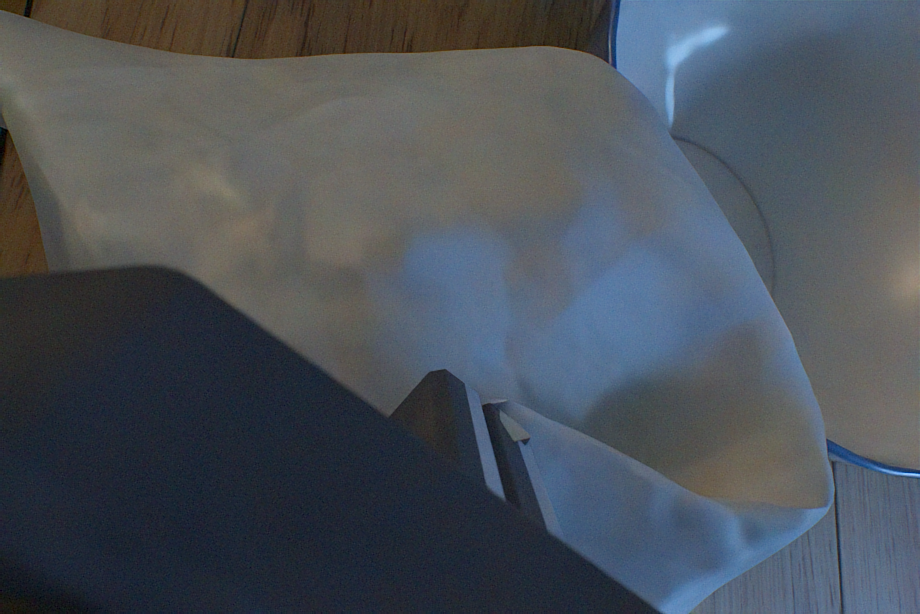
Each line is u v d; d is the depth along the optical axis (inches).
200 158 6.20
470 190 5.84
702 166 14.93
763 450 6.32
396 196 5.77
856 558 14.38
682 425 6.48
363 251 5.45
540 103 6.43
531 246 5.73
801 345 14.00
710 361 6.31
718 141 15.02
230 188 5.91
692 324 6.21
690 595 5.76
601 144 6.19
